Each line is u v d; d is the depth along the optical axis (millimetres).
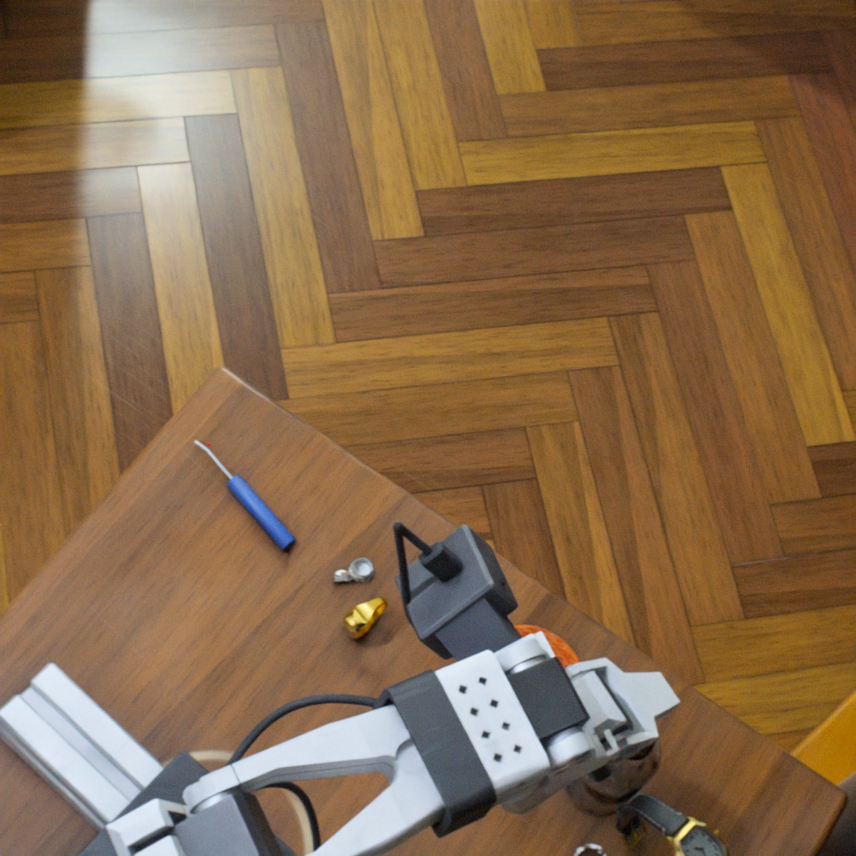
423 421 1748
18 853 962
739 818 1031
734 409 1807
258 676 1026
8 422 1683
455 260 1835
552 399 1780
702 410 1800
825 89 2008
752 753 1049
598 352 1812
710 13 2032
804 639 1706
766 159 1952
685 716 1053
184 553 1052
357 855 692
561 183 1897
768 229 1911
